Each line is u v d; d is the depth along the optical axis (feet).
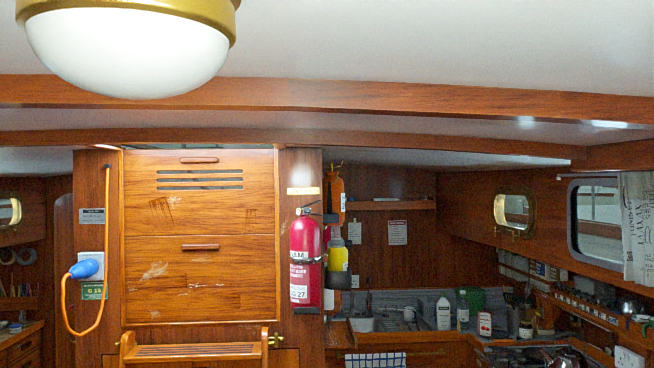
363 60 1.719
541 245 7.017
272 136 3.999
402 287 11.433
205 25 1.016
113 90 1.057
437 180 11.397
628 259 4.951
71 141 3.911
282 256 6.042
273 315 6.078
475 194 9.387
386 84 2.065
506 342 8.931
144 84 1.037
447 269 11.490
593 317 7.582
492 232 8.718
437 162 8.022
